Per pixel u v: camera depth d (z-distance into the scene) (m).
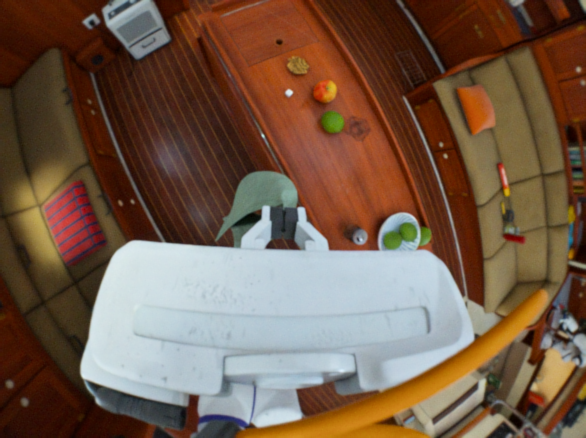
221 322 0.088
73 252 0.793
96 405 0.590
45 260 0.734
